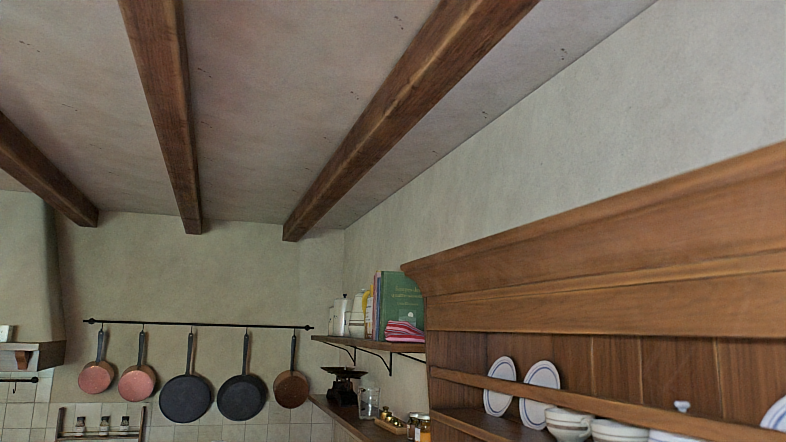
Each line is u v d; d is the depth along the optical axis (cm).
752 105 87.2
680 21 102.8
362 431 201.4
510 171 159.7
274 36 126.5
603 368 112.4
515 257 108.0
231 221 348.8
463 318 133.7
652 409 76.7
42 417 301.5
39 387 303.4
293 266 355.2
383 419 215.5
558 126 138.3
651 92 108.5
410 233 239.7
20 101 168.7
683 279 71.7
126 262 327.5
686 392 92.5
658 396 98.1
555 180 137.6
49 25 124.8
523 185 152.1
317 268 359.4
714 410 87.1
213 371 331.0
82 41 131.4
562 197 134.1
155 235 334.6
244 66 141.6
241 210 317.8
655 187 69.9
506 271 113.4
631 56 114.8
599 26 118.5
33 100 167.7
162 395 312.6
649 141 107.9
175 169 198.3
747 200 60.6
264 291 347.4
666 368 96.9
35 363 261.8
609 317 84.3
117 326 320.4
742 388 82.8
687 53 100.6
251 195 280.7
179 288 333.4
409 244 239.8
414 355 222.6
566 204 132.3
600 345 113.9
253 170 235.6
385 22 119.4
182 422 316.2
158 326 326.6
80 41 131.5
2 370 257.6
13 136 187.7
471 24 99.4
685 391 92.7
